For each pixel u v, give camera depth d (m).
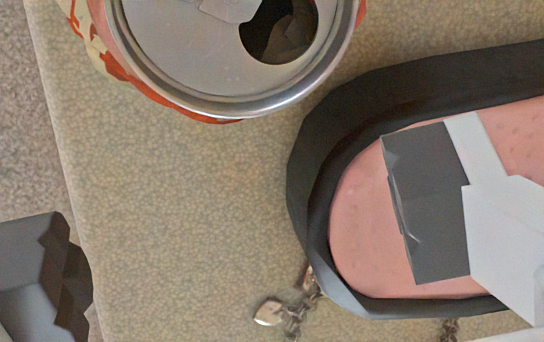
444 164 0.111
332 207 0.217
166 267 0.253
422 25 0.232
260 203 0.249
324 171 0.210
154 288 0.256
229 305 0.265
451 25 0.233
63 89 0.221
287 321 0.272
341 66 0.233
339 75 0.234
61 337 0.119
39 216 0.123
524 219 0.099
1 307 0.114
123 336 0.262
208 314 0.265
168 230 0.247
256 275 0.261
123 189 0.238
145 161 0.235
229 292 0.262
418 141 0.116
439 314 0.240
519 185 0.104
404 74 0.222
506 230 0.103
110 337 0.262
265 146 0.240
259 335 0.273
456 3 0.230
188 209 0.245
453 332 0.282
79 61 0.218
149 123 0.230
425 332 0.286
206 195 0.244
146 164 0.236
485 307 0.243
